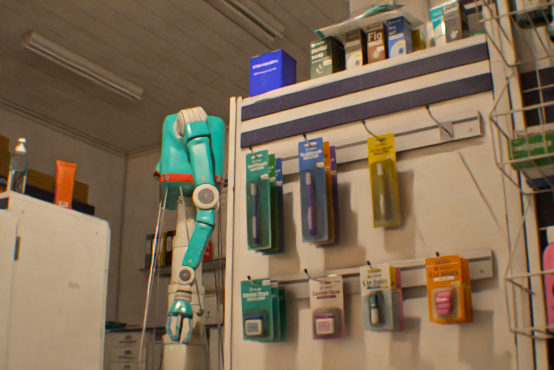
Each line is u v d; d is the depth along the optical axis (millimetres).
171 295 2584
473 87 1353
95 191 6941
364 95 1494
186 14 4794
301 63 5512
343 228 1435
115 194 7182
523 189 1214
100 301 2389
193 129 2499
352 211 1435
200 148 2486
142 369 5742
